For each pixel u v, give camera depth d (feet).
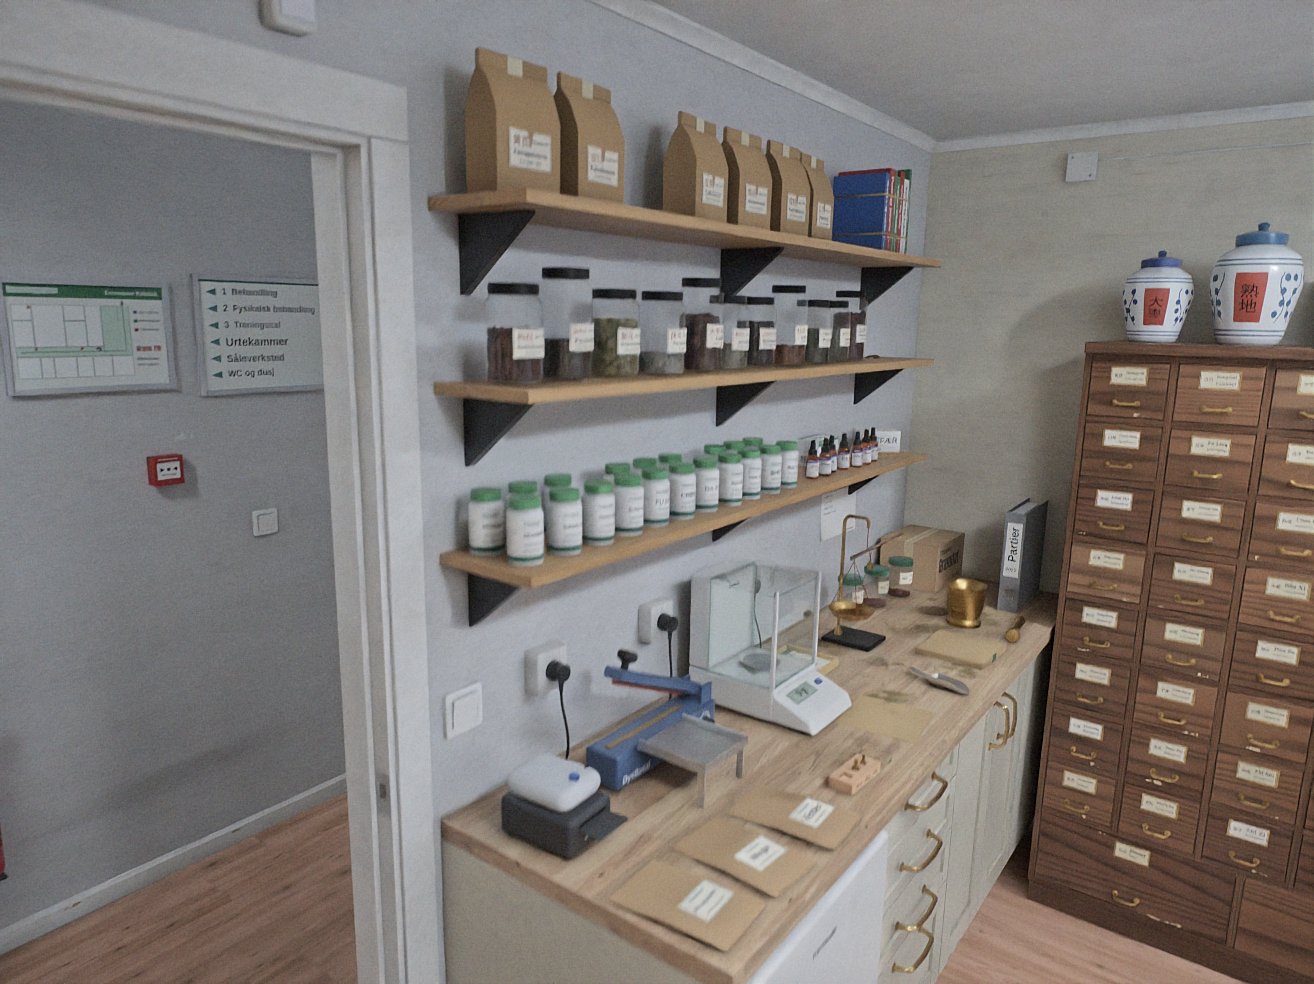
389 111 4.251
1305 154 7.884
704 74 6.299
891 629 8.481
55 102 3.301
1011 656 7.849
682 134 5.549
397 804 4.892
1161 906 8.305
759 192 6.151
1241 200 8.212
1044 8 5.576
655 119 5.927
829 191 7.087
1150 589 7.966
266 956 8.179
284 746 10.274
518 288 4.459
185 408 8.870
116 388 8.283
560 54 5.156
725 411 6.938
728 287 6.757
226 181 8.901
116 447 8.404
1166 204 8.573
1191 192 8.437
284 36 3.837
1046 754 8.750
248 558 9.616
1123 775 8.344
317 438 10.095
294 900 8.962
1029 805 9.514
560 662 5.618
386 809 4.890
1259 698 7.581
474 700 5.220
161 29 3.406
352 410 4.494
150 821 9.133
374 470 4.498
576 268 4.788
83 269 7.988
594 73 5.403
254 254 9.229
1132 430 7.864
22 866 8.228
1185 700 7.924
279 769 10.261
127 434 8.467
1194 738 7.935
